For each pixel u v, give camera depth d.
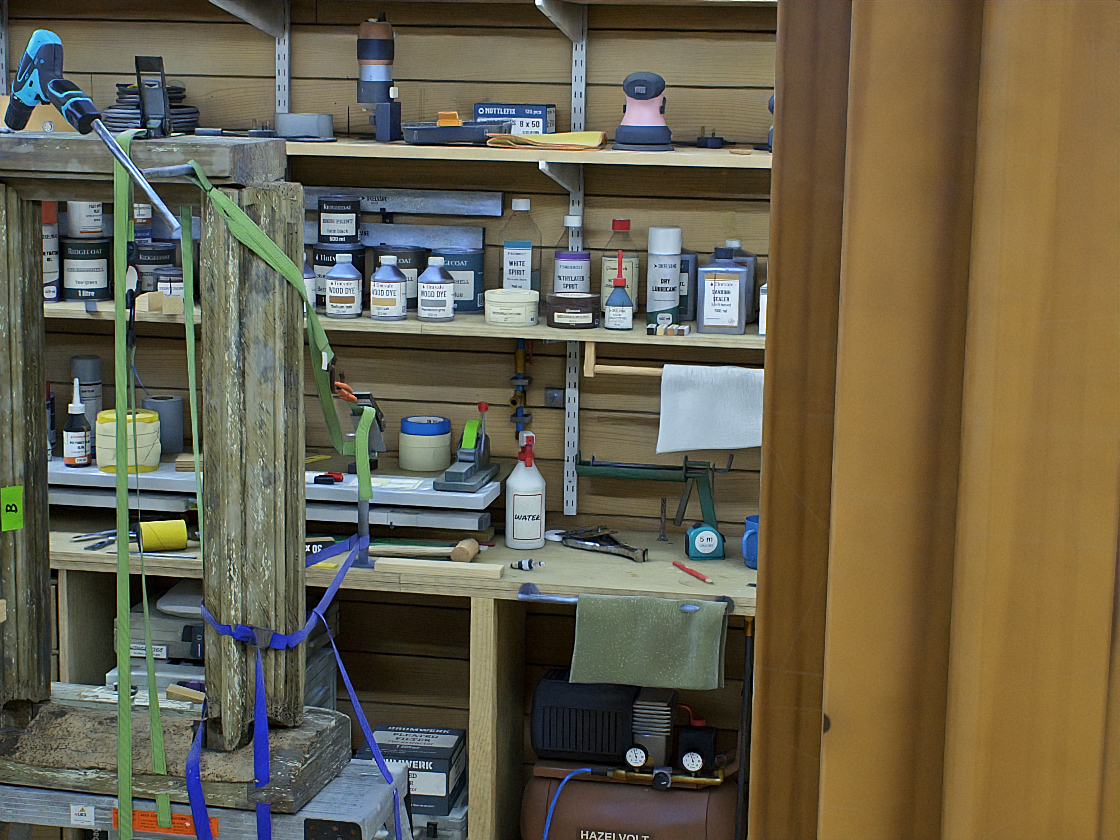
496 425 4.511
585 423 4.472
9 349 3.592
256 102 4.495
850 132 0.230
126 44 4.530
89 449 4.373
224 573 3.495
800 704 0.286
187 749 3.594
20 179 3.529
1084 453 0.219
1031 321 0.218
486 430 4.517
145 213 4.472
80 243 4.378
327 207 4.340
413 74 4.420
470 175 4.432
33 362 3.631
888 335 0.233
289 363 3.505
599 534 4.346
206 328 3.502
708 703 4.522
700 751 4.217
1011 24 0.214
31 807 3.629
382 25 4.106
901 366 0.233
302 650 3.614
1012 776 0.226
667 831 4.248
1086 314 0.217
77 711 3.704
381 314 4.186
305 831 3.532
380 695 4.664
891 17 0.227
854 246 0.232
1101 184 0.214
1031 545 0.222
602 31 4.329
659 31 4.307
